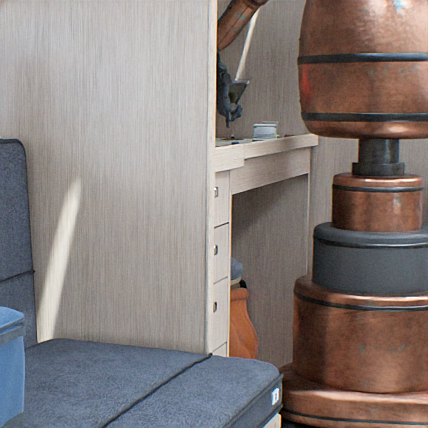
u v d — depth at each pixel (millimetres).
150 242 2127
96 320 2203
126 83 2107
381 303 2435
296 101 3112
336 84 2437
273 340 3213
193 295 2100
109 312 2187
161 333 2141
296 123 3120
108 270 2176
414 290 2484
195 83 2044
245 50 3160
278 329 3201
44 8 2166
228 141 2981
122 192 2140
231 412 1731
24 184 2189
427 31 2353
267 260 3190
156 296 2136
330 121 2474
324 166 3099
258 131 2860
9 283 2140
